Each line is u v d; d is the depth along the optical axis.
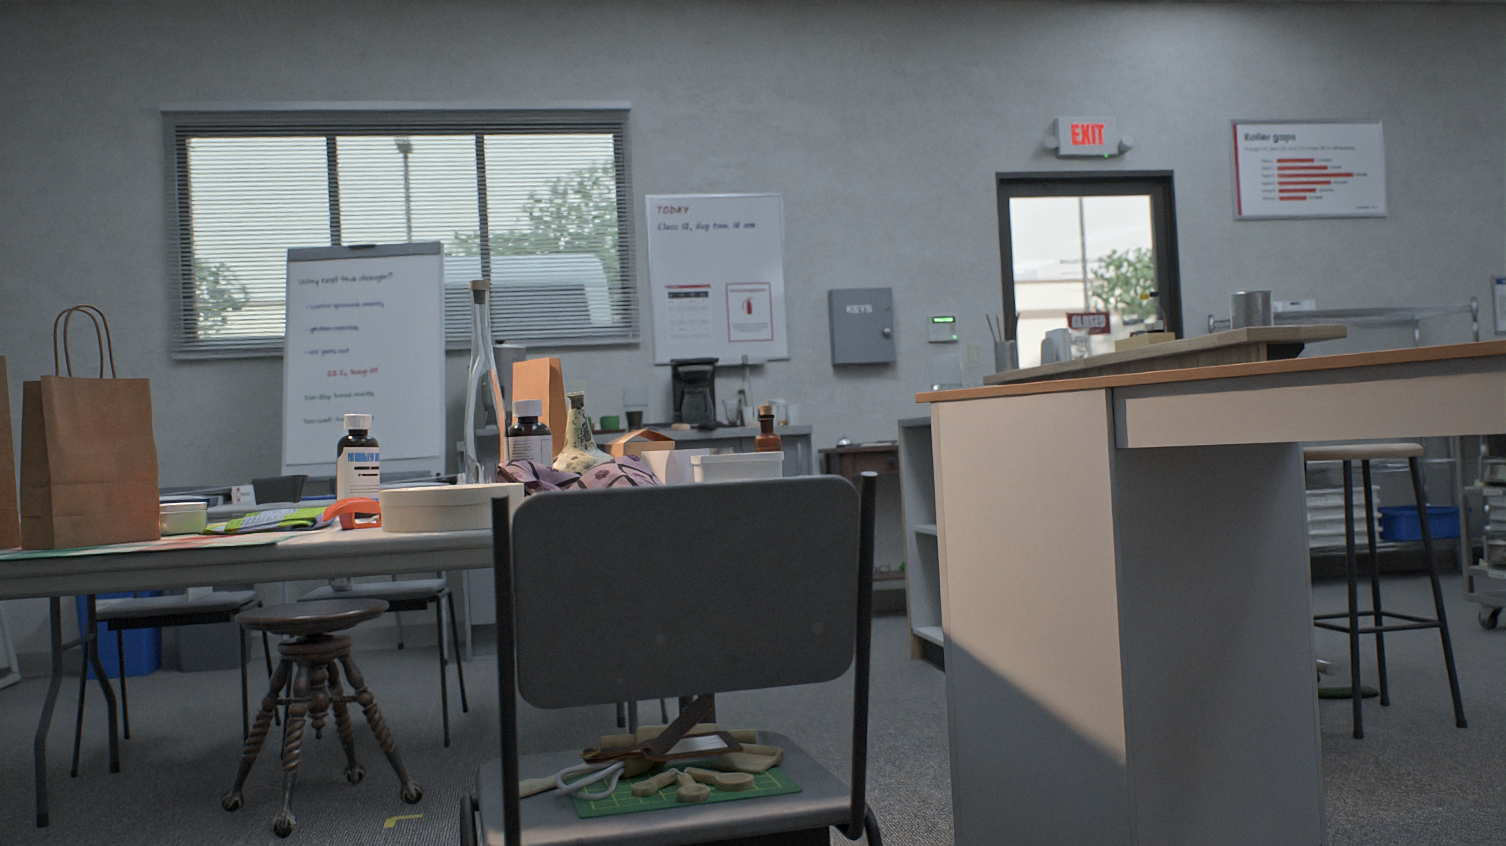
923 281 6.174
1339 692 3.659
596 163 5.891
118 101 5.562
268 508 3.030
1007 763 2.027
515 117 5.837
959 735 2.105
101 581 1.422
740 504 1.161
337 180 5.683
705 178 6.003
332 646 3.007
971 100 6.242
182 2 5.619
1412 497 6.600
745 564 1.176
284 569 1.456
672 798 1.343
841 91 6.129
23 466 1.586
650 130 5.964
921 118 6.195
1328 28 6.591
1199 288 6.425
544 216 5.831
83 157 5.531
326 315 5.351
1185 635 1.962
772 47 6.076
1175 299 6.431
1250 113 6.501
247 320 5.595
